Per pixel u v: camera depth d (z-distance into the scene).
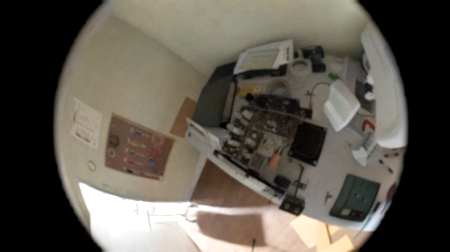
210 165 1.543
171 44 0.772
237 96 0.607
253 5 0.271
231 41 0.596
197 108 0.697
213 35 0.578
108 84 0.483
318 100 0.313
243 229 0.843
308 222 0.498
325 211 0.160
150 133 0.959
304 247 0.335
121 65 0.535
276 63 0.392
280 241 0.541
